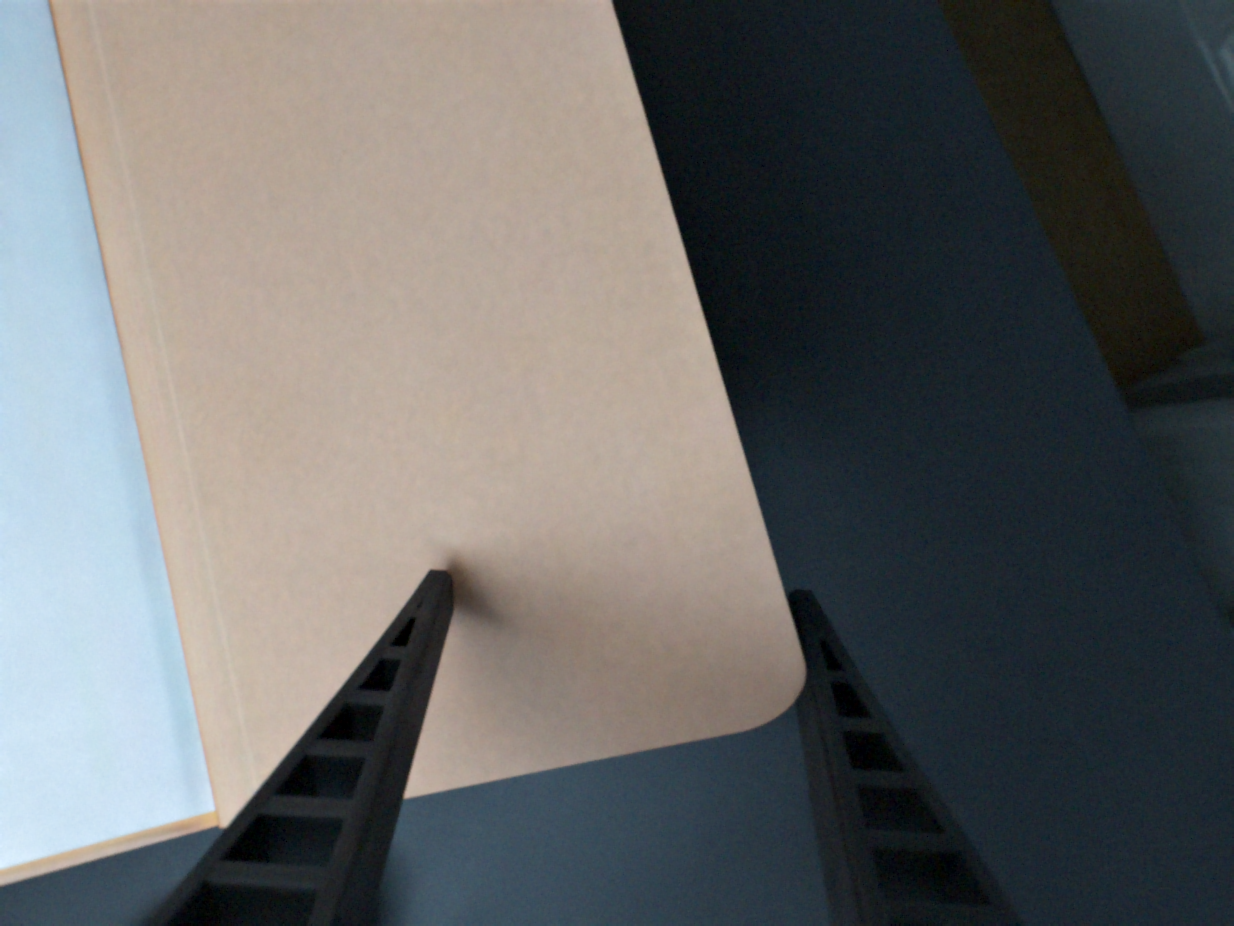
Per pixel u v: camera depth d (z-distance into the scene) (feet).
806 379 1.358
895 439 1.347
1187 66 3.536
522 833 1.381
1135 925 1.315
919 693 1.341
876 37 1.356
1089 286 4.218
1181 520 3.092
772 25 1.367
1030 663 1.329
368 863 0.498
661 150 1.377
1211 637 1.311
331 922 0.448
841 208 1.357
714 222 1.370
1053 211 4.233
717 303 1.369
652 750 1.368
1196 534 3.033
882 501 1.348
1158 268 4.196
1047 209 4.235
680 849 1.363
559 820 1.377
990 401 1.338
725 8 1.373
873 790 0.536
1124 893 1.316
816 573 1.353
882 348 1.350
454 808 1.389
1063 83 4.236
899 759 0.553
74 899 1.432
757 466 1.361
